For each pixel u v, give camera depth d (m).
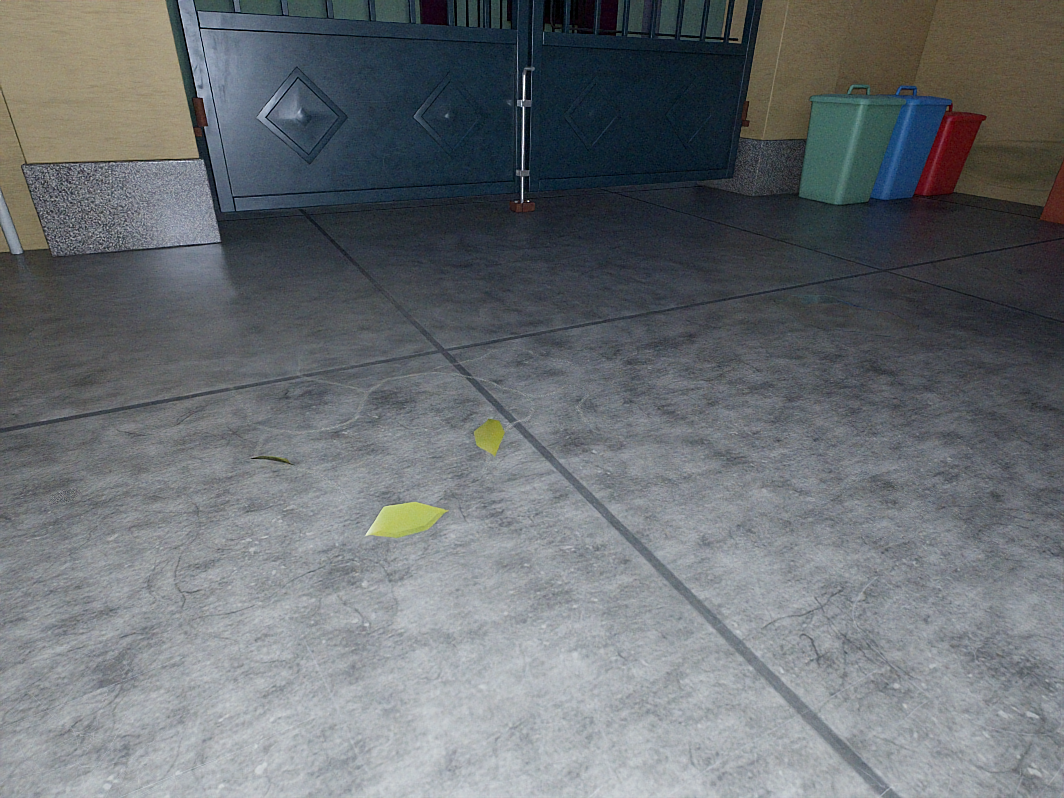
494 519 0.694
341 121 1.844
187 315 1.223
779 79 2.422
